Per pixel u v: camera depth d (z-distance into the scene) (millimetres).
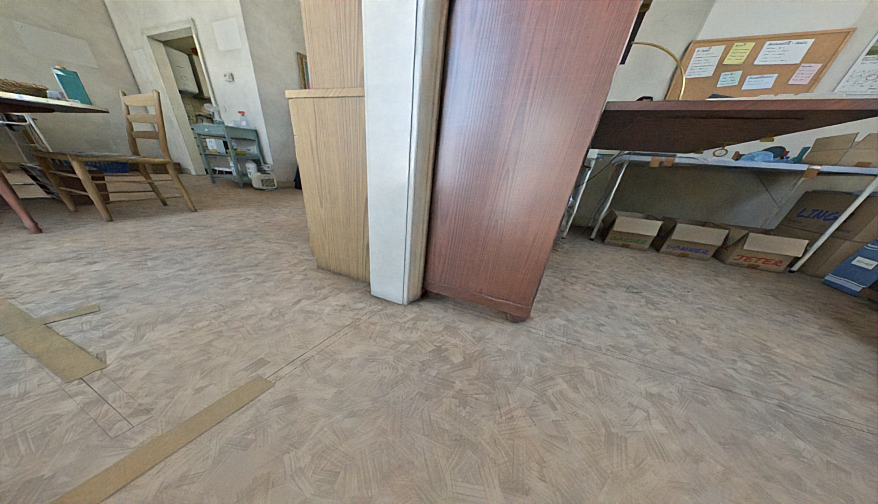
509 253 697
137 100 1584
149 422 435
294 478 376
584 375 615
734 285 1259
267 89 2822
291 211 2059
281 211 2031
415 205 695
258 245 1275
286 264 1086
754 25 1568
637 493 392
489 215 676
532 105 537
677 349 739
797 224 1691
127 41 3294
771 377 658
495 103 563
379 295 880
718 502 389
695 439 482
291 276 985
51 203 1724
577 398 550
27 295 743
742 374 661
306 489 365
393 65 548
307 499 354
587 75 482
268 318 729
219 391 500
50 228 1275
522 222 647
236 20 2495
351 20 611
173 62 3530
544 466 418
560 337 748
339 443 427
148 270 942
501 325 784
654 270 1379
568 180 567
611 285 1142
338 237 946
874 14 1393
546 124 541
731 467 439
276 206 2198
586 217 2386
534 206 619
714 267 1513
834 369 708
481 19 513
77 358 545
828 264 1441
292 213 1995
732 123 520
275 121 2995
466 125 607
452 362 622
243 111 2843
